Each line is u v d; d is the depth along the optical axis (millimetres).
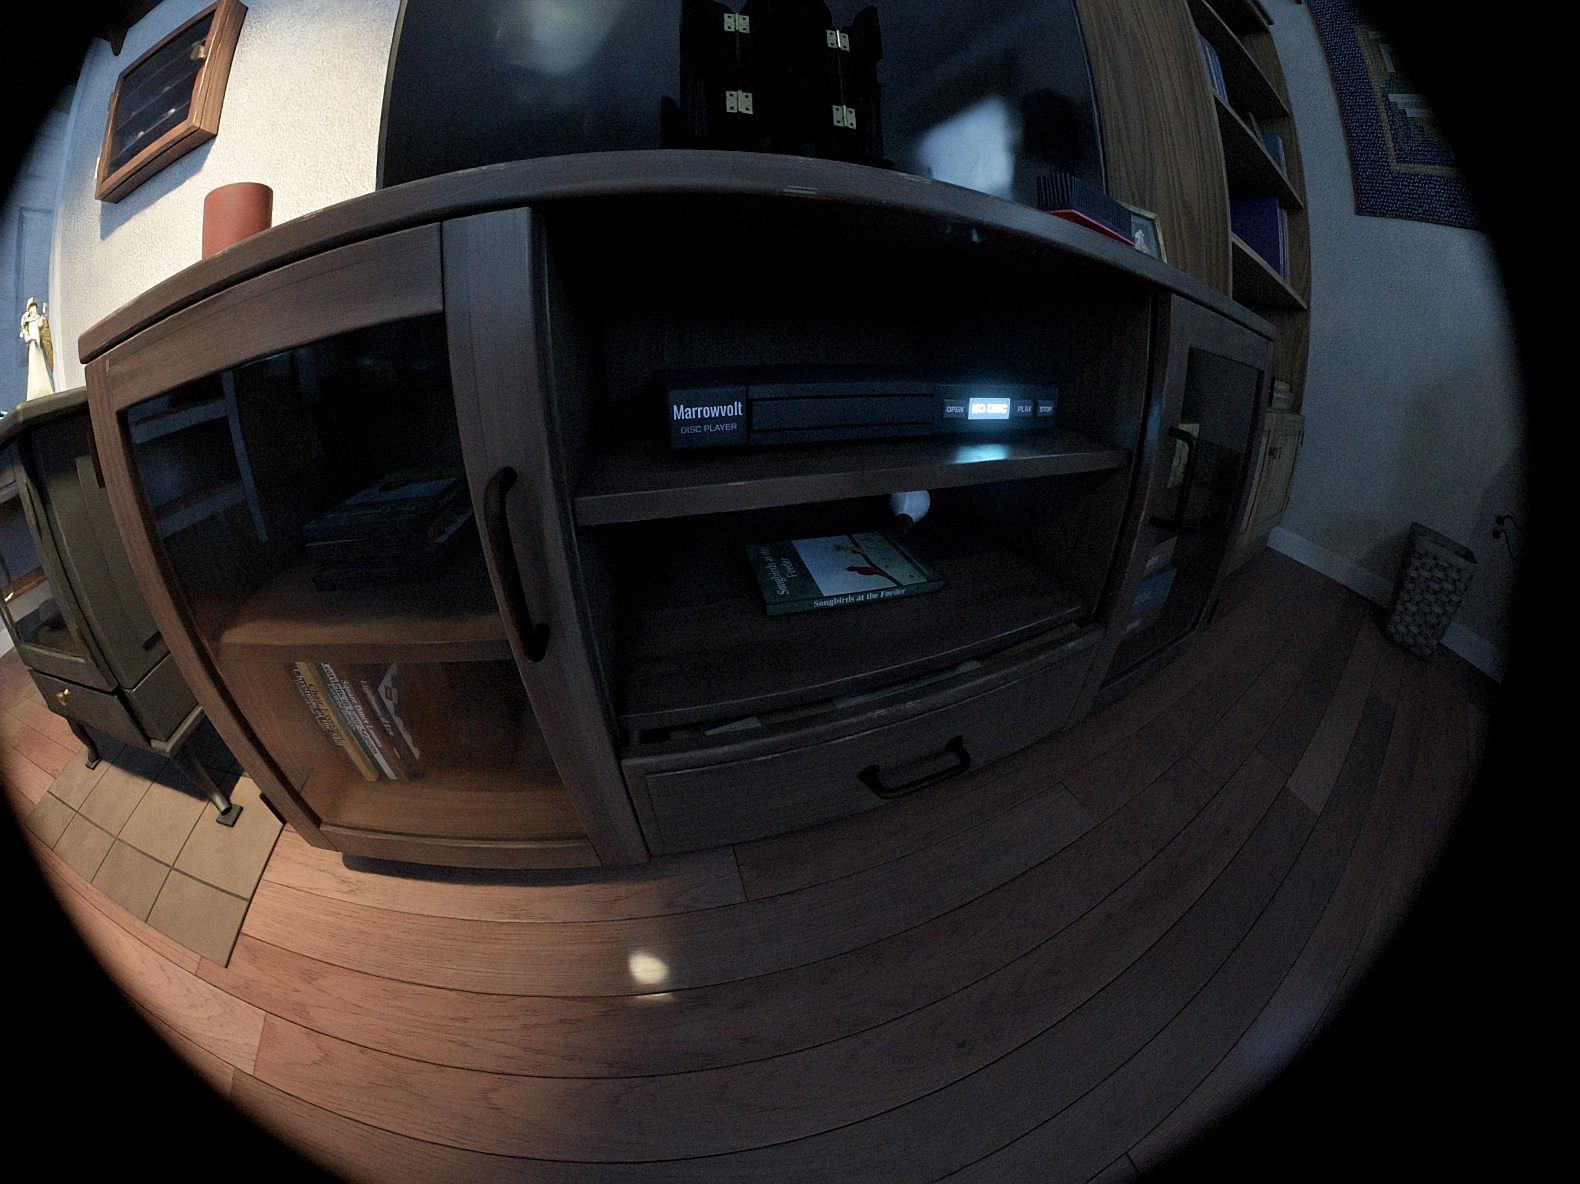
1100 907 266
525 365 195
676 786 302
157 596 160
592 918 327
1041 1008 190
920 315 668
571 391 280
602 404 526
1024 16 334
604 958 286
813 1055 197
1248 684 470
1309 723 333
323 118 365
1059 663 371
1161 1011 128
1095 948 225
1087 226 334
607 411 560
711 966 287
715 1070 186
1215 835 275
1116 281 302
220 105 260
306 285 151
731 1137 125
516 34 265
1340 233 442
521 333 190
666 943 309
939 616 416
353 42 325
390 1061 121
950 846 392
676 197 197
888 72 351
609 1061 186
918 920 315
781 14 238
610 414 535
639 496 260
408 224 162
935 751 362
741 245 325
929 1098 139
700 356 623
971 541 567
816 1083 171
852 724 322
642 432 421
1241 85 438
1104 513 386
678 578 507
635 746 301
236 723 206
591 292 439
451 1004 202
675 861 402
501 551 186
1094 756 459
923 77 357
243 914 177
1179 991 136
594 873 379
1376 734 220
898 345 681
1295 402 730
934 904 328
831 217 239
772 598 437
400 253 162
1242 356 327
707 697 331
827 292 630
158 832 186
